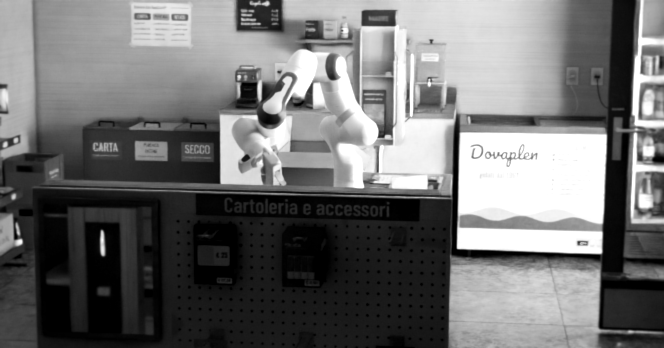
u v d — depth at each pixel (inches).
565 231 304.26
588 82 321.90
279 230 108.64
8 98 320.23
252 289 109.82
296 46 329.33
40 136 341.82
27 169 327.07
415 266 107.74
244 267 109.58
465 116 319.23
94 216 110.02
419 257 107.56
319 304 109.33
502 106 325.54
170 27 332.44
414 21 324.58
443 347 108.64
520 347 237.52
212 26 331.10
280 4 327.33
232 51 331.58
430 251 107.36
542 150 301.63
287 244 105.53
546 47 321.68
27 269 295.55
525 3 320.47
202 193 108.90
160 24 332.63
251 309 110.14
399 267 107.92
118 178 328.02
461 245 307.90
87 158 328.12
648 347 237.92
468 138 303.27
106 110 338.38
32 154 325.87
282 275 106.06
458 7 322.65
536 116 321.75
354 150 208.55
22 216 314.99
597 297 273.26
